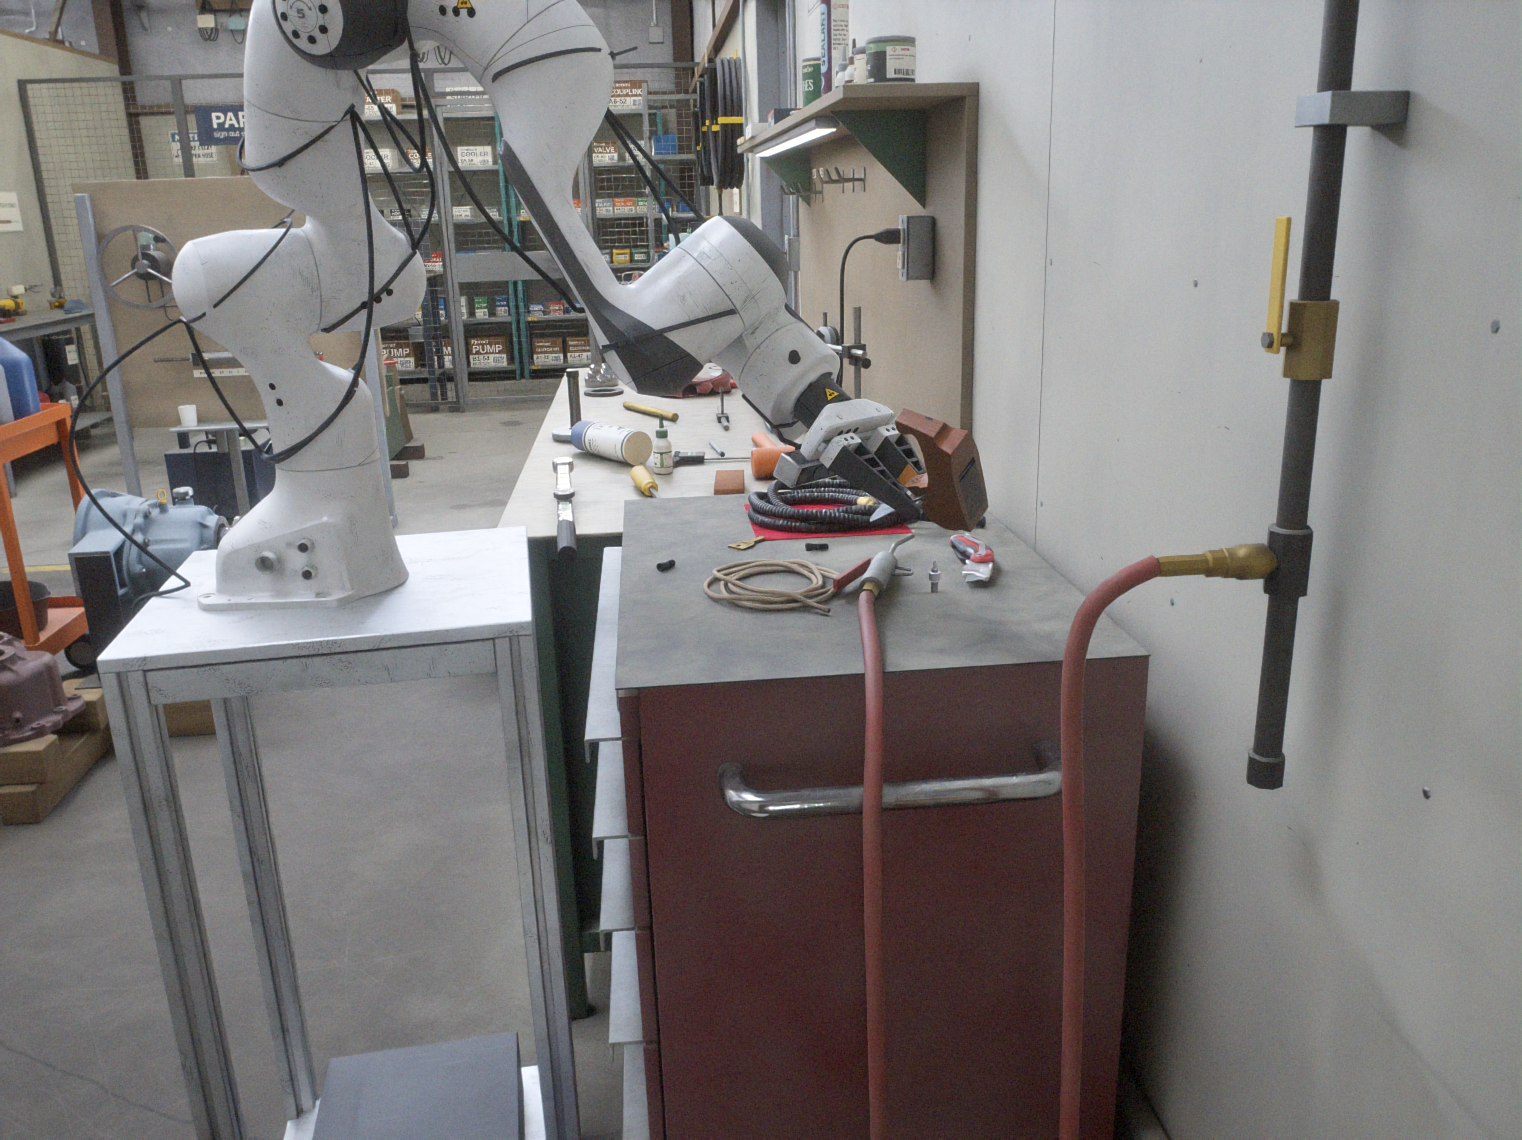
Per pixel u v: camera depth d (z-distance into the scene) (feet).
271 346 4.018
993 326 5.718
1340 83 2.550
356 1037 6.929
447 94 26.383
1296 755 3.158
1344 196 2.796
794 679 3.498
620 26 32.252
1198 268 3.564
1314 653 3.043
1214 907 3.691
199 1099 4.286
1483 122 2.314
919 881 3.736
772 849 3.651
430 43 3.568
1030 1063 3.982
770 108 15.654
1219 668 3.575
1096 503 4.507
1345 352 2.831
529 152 3.345
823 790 3.363
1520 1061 2.352
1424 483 2.565
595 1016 7.064
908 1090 3.964
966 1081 3.977
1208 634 3.636
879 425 3.768
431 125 26.518
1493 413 2.338
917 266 6.531
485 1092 5.296
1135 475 4.125
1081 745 2.974
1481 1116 2.477
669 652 3.706
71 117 27.865
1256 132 3.180
